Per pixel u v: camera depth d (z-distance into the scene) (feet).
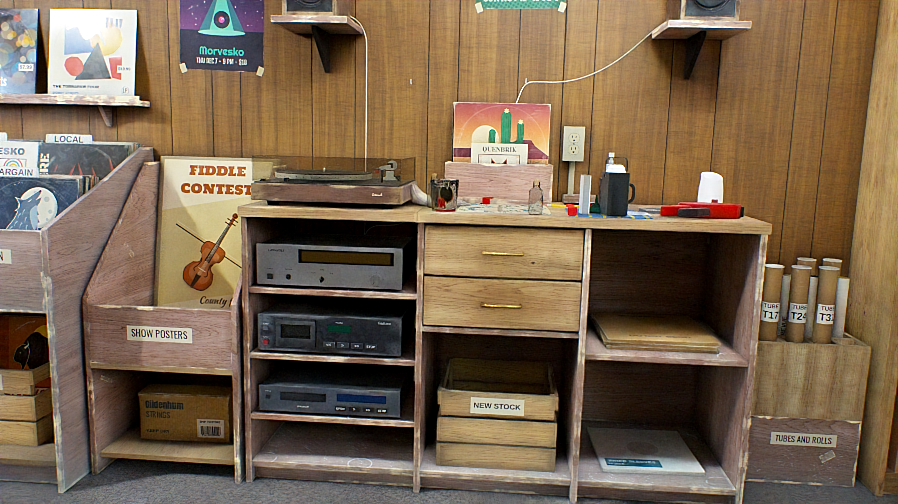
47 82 8.266
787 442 7.299
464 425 6.989
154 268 8.202
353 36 7.908
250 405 6.983
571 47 7.742
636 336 6.888
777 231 7.874
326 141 8.115
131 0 8.041
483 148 7.542
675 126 7.785
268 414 6.995
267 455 7.209
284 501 6.746
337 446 7.461
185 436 7.502
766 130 7.716
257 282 6.808
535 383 8.319
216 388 7.619
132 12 8.043
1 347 8.081
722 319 7.344
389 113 8.009
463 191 7.582
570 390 7.226
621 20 7.657
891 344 6.958
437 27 7.821
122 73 8.054
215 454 7.216
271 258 6.760
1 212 7.029
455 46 7.838
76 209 6.835
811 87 7.611
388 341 6.796
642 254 7.986
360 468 7.006
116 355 6.953
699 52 7.271
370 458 7.200
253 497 6.806
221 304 8.092
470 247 6.555
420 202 7.125
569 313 6.578
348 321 6.797
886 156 7.178
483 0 7.735
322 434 7.752
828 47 7.535
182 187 8.162
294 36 7.959
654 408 8.252
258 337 6.894
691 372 8.151
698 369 8.140
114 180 7.482
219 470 7.335
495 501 6.847
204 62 8.082
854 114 7.619
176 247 8.148
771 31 7.555
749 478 7.392
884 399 7.047
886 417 7.009
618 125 7.831
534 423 6.929
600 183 7.281
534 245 6.505
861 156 7.680
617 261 8.020
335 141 8.107
